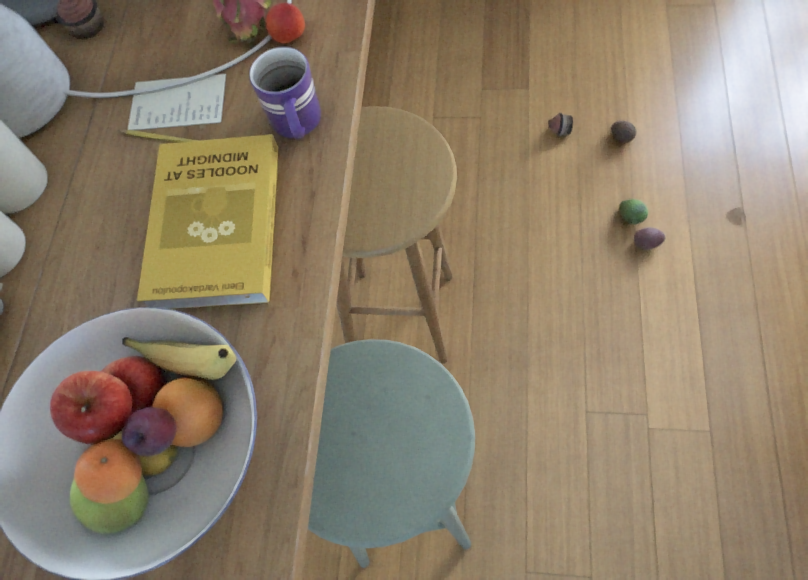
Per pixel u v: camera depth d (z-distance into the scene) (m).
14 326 0.905
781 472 1.588
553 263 1.866
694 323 1.755
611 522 1.583
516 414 1.708
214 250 0.885
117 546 0.730
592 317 1.791
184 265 0.881
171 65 1.066
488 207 1.959
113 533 0.744
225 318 0.877
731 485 1.588
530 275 1.858
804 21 2.108
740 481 1.590
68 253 0.944
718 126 1.987
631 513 1.586
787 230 1.832
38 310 0.911
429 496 1.025
